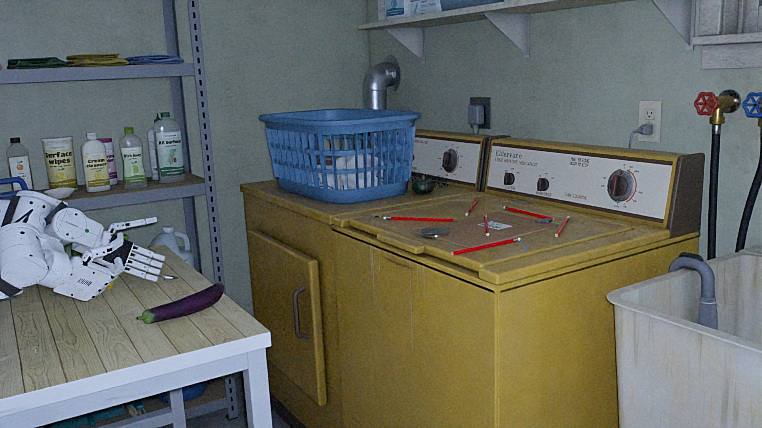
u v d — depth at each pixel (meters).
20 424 1.159
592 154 1.741
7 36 2.251
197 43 2.260
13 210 1.493
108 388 1.221
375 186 2.025
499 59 2.291
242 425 2.518
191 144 2.651
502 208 1.831
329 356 2.013
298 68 2.846
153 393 1.279
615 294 1.308
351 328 1.822
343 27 2.929
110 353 1.301
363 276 1.718
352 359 1.846
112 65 2.142
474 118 2.387
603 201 1.707
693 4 1.653
